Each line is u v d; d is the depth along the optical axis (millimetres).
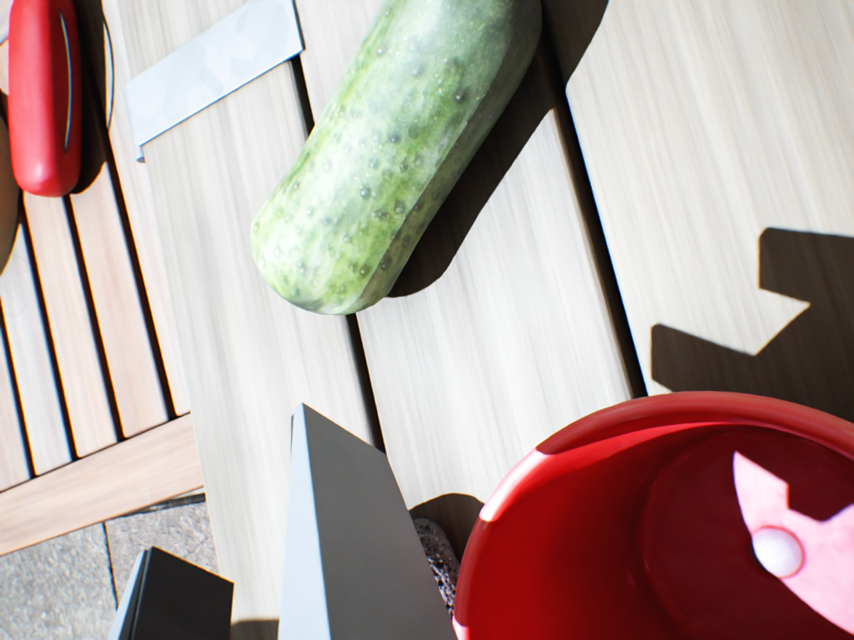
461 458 268
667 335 230
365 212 237
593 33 244
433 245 275
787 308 213
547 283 251
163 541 1158
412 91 223
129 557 1201
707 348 224
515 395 257
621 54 239
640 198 235
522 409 256
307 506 107
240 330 327
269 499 317
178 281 348
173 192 350
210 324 337
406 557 114
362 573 100
